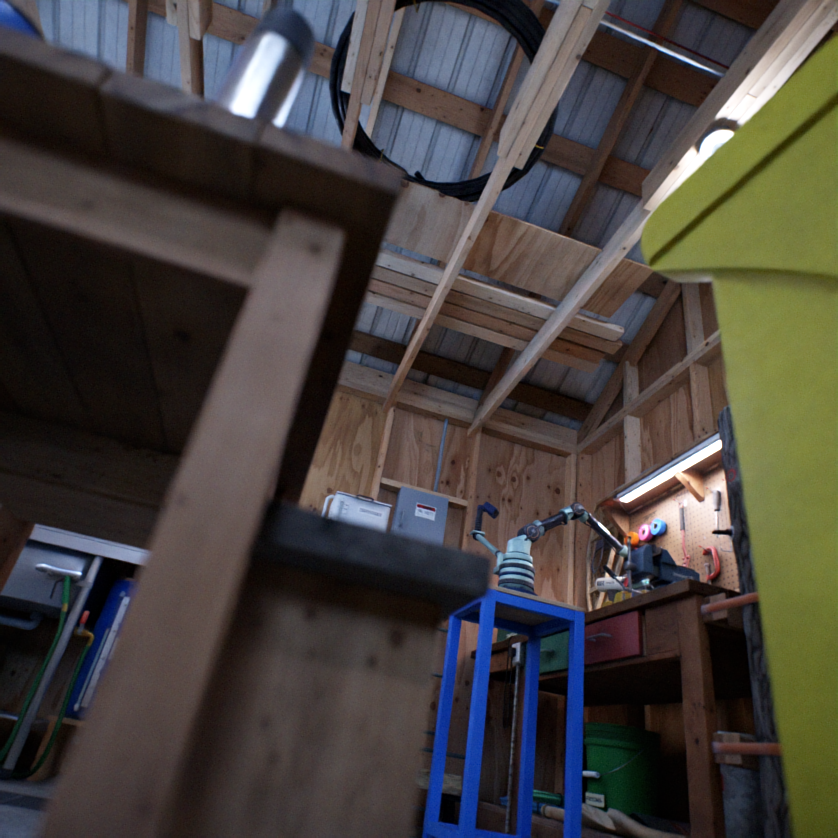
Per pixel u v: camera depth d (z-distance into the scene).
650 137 3.324
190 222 0.557
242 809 0.465
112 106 0.522
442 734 2.131
